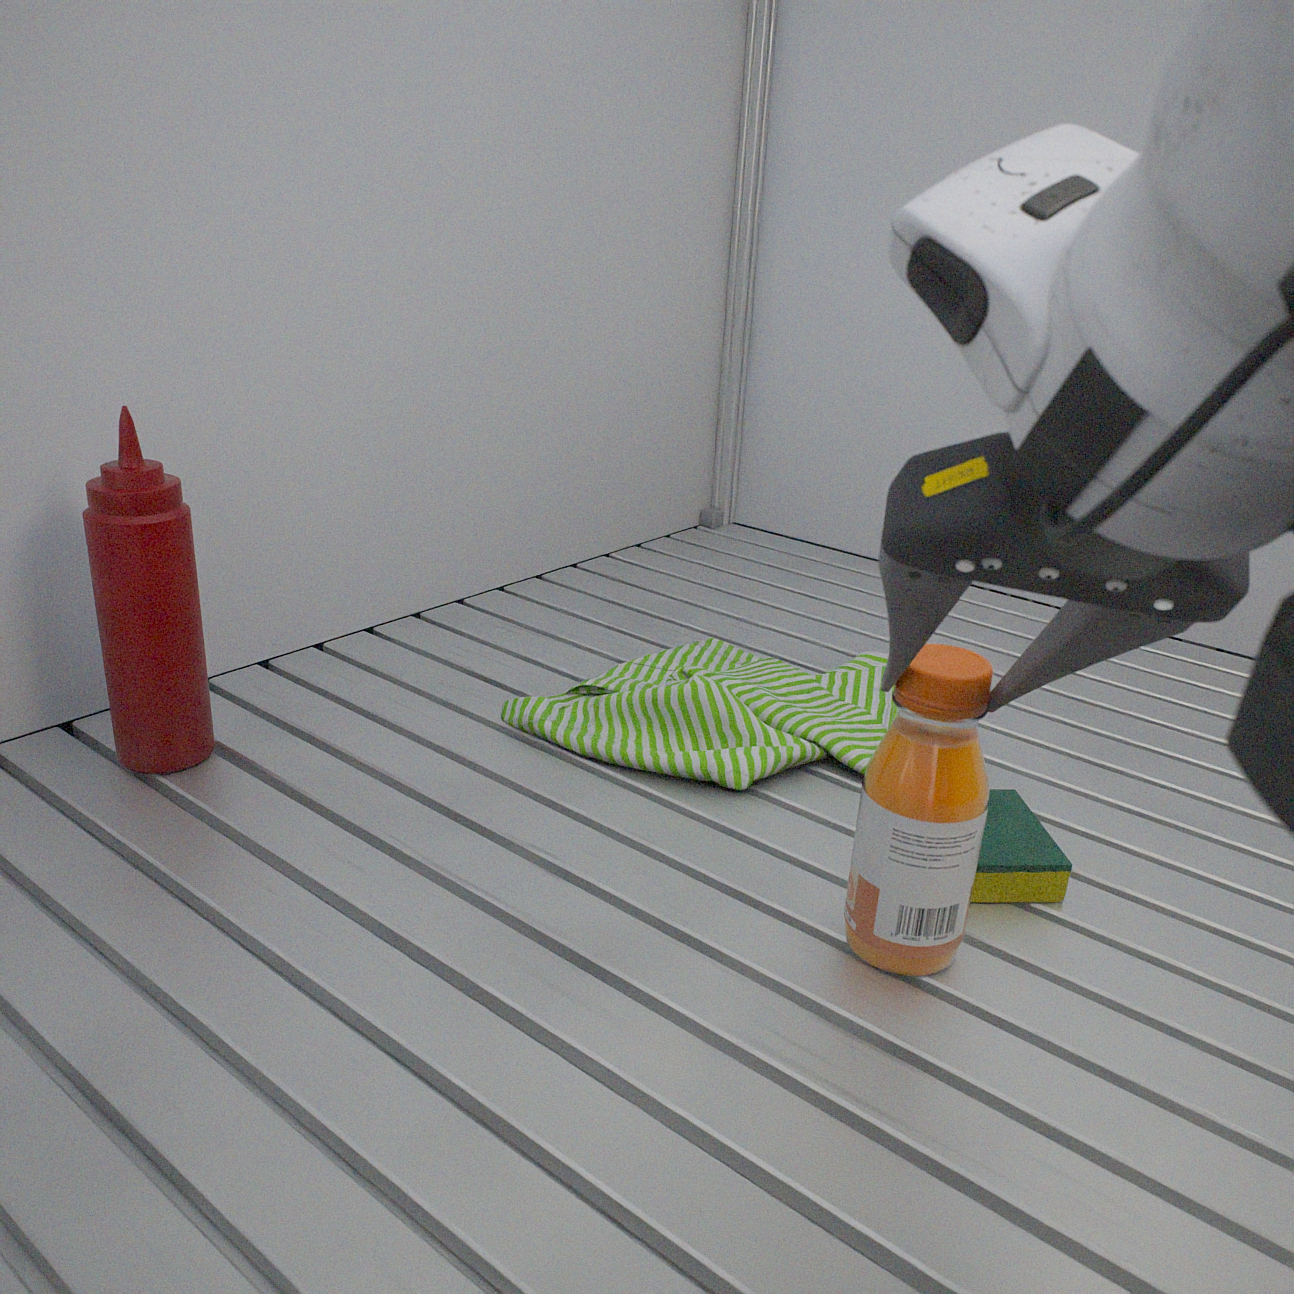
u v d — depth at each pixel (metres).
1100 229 0.255
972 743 0.498
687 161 1.035
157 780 0.666
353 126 0.762
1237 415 0.241
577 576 1.037
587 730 0.737
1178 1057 0.490
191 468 0.740
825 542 1.164
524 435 0.970
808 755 0.705
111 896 0.556
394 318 0.831
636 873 0.598
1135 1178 0.434
